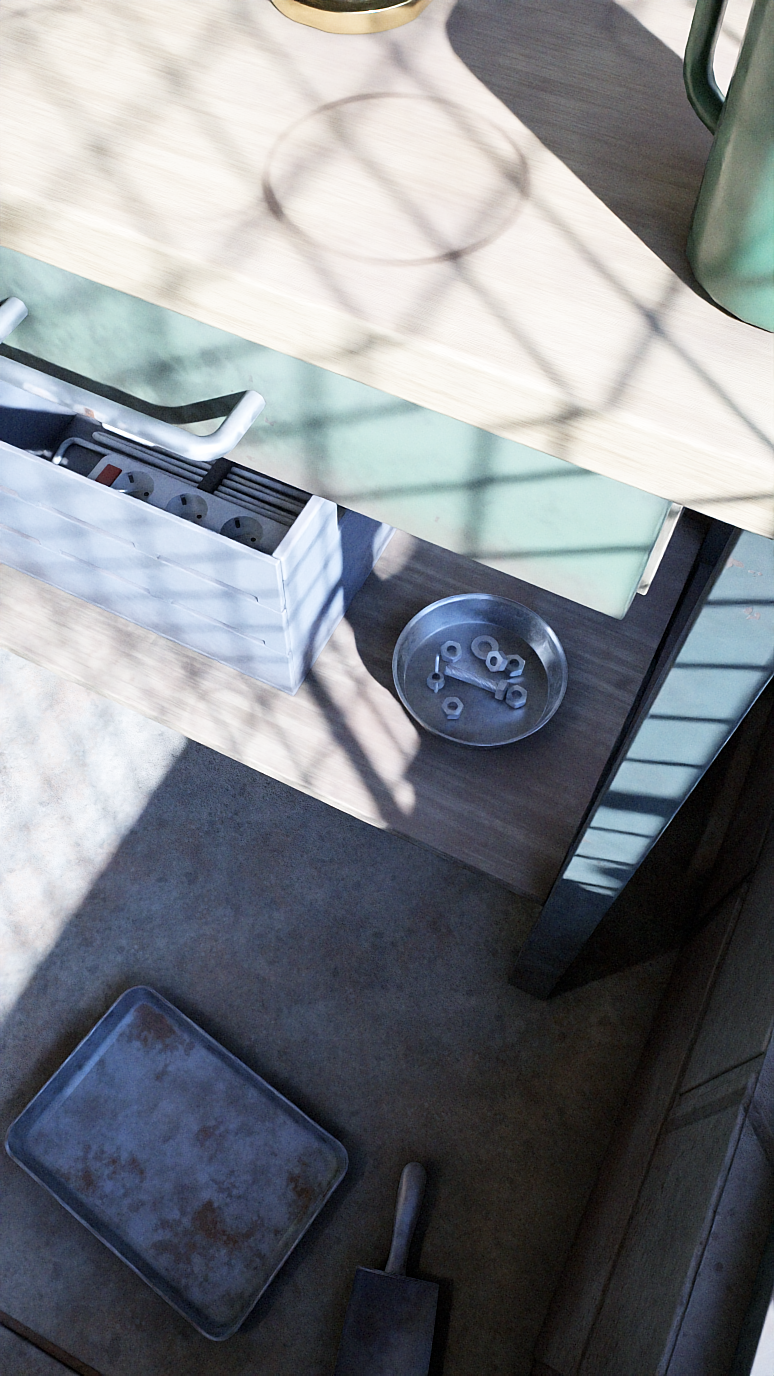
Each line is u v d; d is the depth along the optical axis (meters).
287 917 1.037
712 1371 0.527
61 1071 0.937
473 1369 0.860
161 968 1.012
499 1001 1.001
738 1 0.427
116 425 0.426
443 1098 0.959
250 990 1.003
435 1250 0.900
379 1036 0.984
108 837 1.075
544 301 0.342
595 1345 0.670
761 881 0.801
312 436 0.437
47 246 0.381
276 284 0.345
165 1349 0.864
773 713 1.111
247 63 0.403
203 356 0.427
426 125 0.386
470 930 1.033
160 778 1.107
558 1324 0.806
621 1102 0.959
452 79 0.399
